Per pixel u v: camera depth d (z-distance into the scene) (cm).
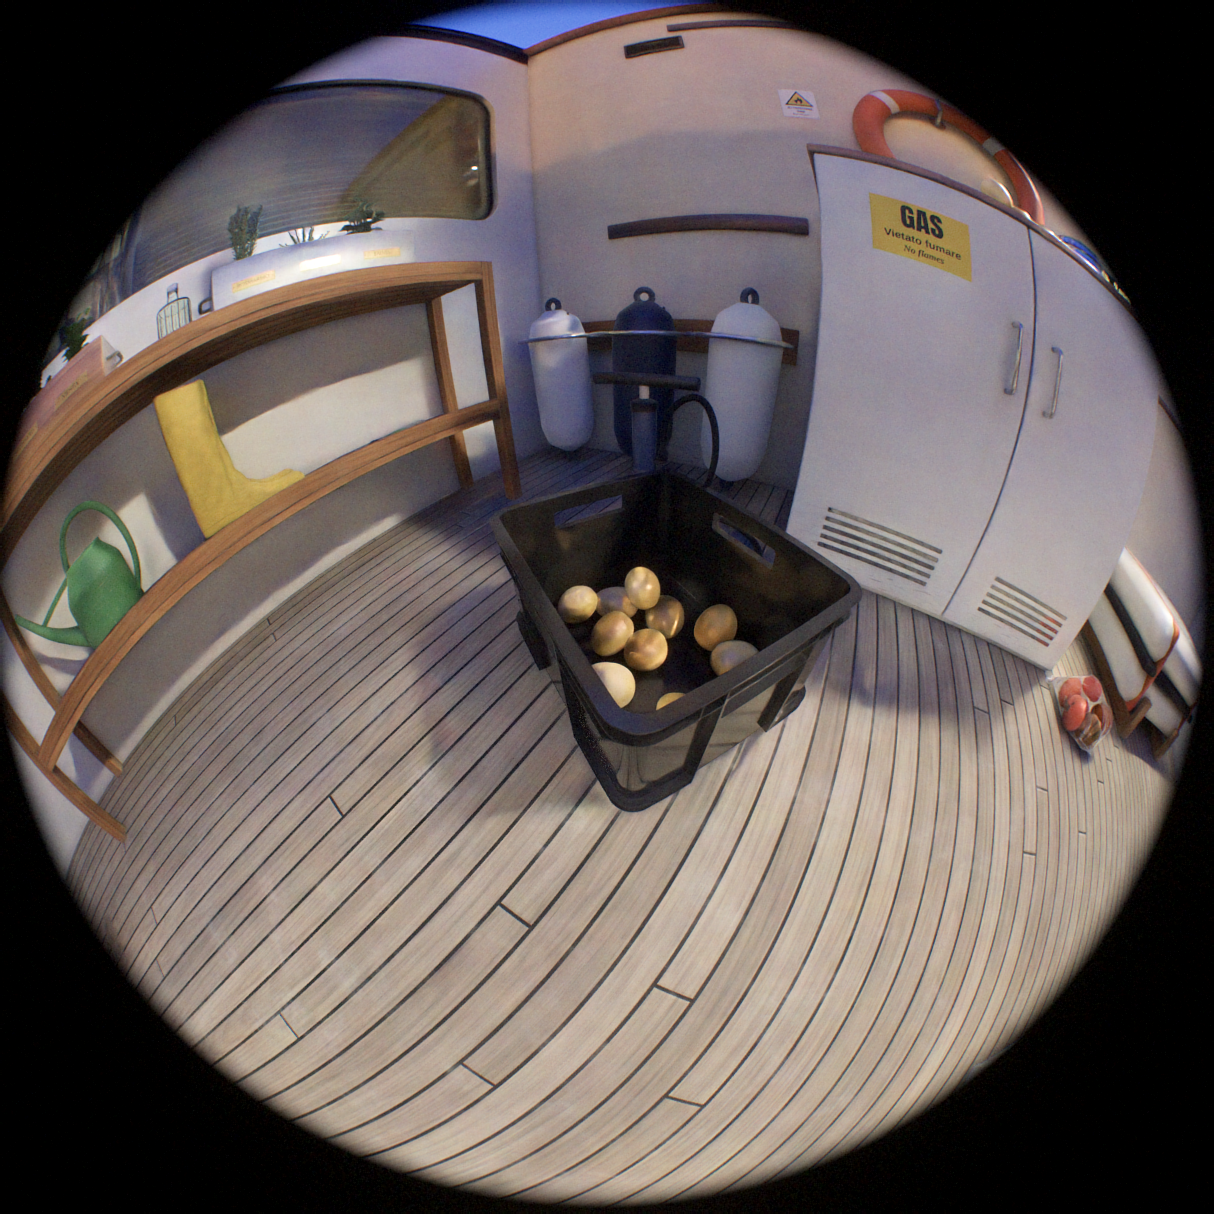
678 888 33.2
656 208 71.9
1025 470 31.8
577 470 130.8
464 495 120.7
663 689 55.8
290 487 53.3
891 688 50.7
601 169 65.8
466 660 62.6
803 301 72.5
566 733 51.1
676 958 26.2
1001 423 31.7
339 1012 14.7
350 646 65.9
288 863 30.4
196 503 37.8
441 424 79.8
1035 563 37.1
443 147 49.3
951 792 33.3
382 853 35.4
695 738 35.1
